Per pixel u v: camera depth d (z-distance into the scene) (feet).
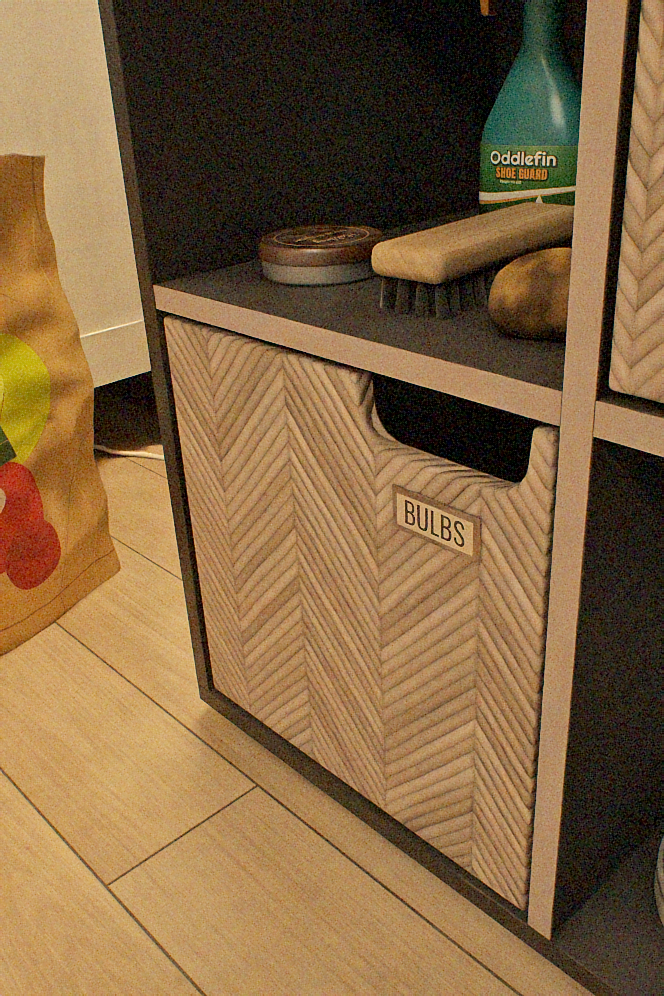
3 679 2.596
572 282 1.160
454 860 1.815
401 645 1.696
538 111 2.012
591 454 1.236
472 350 1.402
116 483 3.722
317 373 1.601
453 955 1.757
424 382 1.413
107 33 1.695
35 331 2.596
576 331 1.181
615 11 1.001
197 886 1.929
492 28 2.333
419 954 1.762
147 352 3.795
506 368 1.322
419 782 1.809
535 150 2.034
